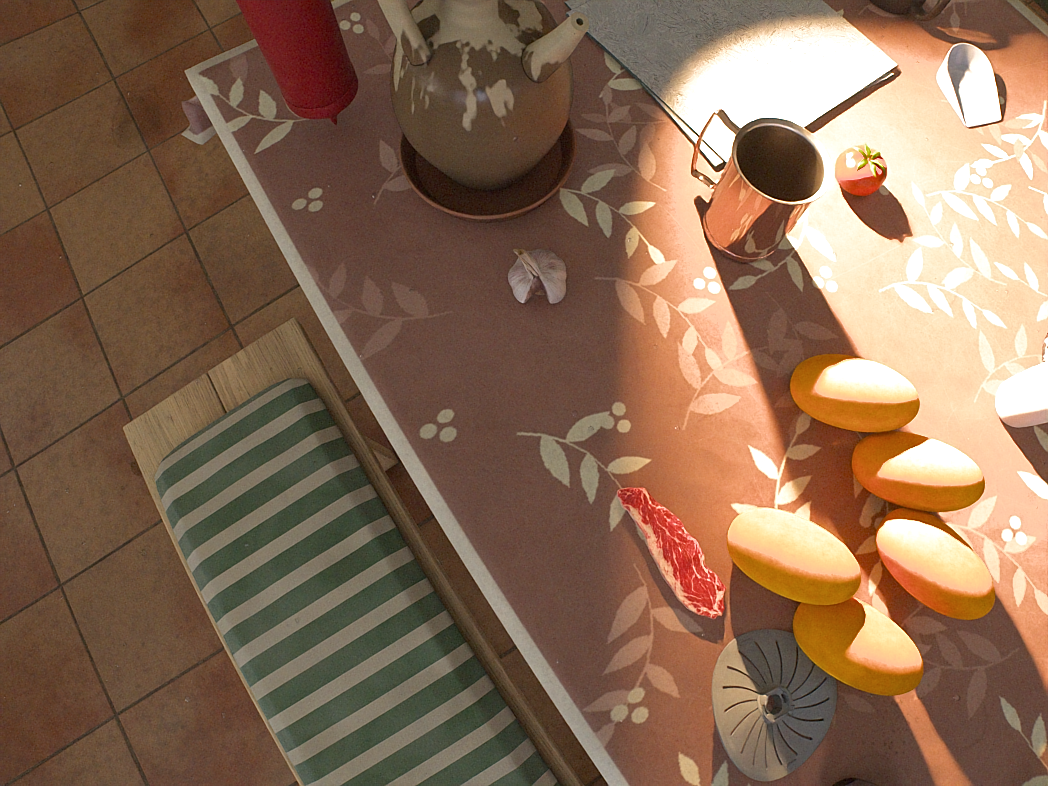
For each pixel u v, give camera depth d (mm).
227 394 877
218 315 1394
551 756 754
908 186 635
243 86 654
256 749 1148
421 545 825
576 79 665
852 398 494
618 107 655
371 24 683
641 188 626
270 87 657
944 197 632
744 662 499
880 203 628
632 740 484
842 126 654
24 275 1424
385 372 566
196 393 878
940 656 505
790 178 561
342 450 827
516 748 723
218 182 1492
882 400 484
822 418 524
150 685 1176
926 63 684
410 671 743
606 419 562
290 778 1134
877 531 512
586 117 650
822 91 658
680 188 627
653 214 618
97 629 1203
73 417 1326
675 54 667
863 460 511
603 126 647
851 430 561
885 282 602
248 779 1131
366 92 659
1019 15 698
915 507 492
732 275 601
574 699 492
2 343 1374
